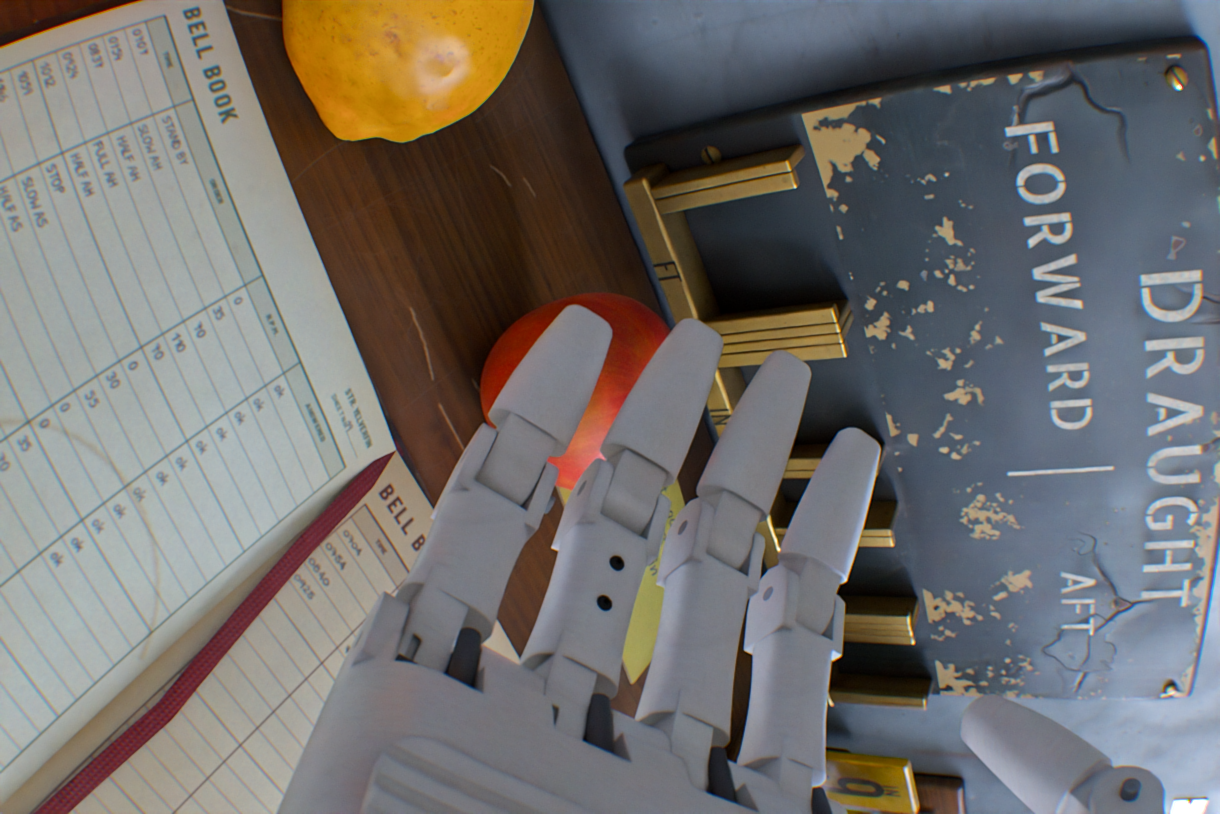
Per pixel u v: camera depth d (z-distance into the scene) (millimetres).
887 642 382
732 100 302
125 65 154
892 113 260
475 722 77
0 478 128
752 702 126
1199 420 260
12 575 128
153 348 163
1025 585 346
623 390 232
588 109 333
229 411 181
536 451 124
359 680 79
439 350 255
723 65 295
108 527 151
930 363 309
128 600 154
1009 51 240
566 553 121
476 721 78
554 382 128
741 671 414
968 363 300
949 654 395
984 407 307
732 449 145
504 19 192
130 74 156
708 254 329
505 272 283
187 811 155
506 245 285
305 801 61
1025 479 316
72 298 145
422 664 91
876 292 303
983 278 278
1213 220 219
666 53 302
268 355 192
